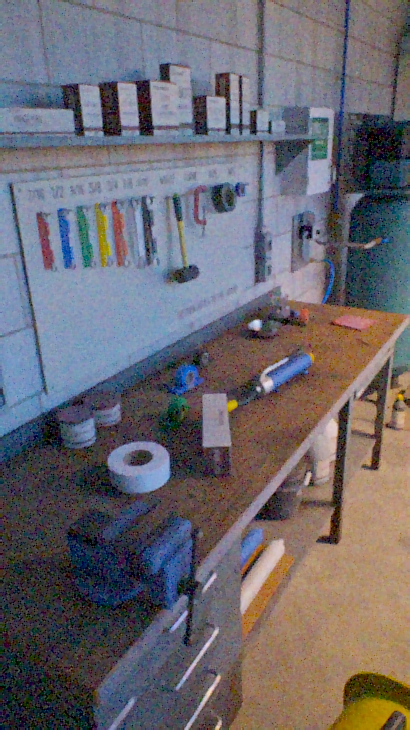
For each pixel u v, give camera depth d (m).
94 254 1.601
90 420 1.495
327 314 2.573
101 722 0.932
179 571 0.917
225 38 2.009
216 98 1.726
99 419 1.590
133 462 1.389
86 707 0.915
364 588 2.104
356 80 3.308
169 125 1.505
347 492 2.680
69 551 1.114
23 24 1.275
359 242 3.192
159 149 1.795
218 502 1.251
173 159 1.870
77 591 1.012
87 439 1.500
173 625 1.028
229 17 2.006
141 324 1.862
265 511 2.198
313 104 2.815
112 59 1.540
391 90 3.993
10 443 1.446
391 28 3.720
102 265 1.639
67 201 1.473
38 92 1.346
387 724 1.167
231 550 1.293
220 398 1.561
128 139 1.317
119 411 1.631
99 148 1.559
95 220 1.579
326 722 1.624
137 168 1.717
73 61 1.422
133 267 1.768
